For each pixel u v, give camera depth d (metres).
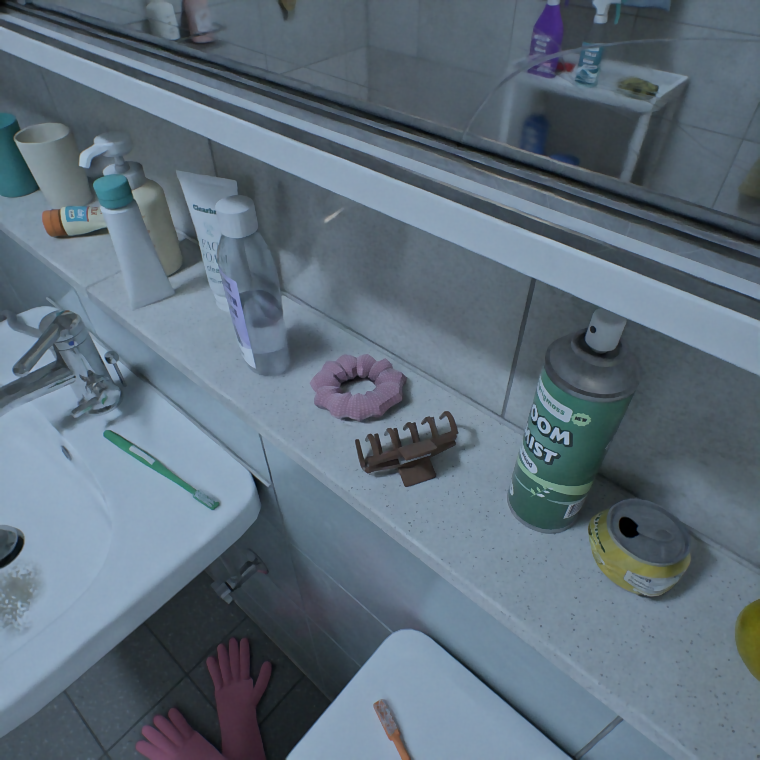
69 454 0.739
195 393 0.659
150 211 0.632
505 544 0.436
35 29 0.365
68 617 0.546
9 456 0.836
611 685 0.364
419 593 0.528
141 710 1.198
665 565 0.378
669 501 0.443
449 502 0.463
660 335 0.369
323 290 0.612
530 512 0.432
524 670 0.464
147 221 0.635
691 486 0.420
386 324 0.568
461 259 0.451
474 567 0.422
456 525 0.448
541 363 0.454
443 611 0.513
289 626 1.077
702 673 0.369
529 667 0.455
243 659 1.256
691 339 0.163
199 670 1.254
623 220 0.177
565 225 0.184
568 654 0.378
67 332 0.643
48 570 0.715
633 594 0.407
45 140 0.801
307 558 0.724
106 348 0.820
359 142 0.233
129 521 0.621
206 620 1.332
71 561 0.722
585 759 0.480
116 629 0.556
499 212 0.185
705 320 0.157
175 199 0.729
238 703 1.193
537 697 0.477
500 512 0.456
